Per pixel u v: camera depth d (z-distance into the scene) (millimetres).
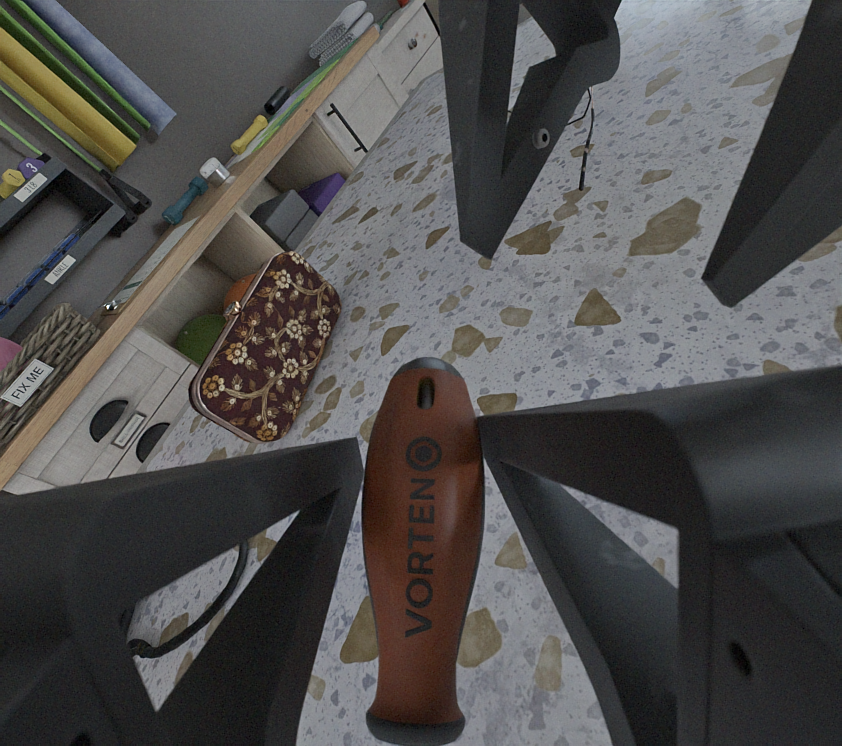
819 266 222
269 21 1605
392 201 620
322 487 80
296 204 1265
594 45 111
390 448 90
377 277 508
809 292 217
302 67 1714
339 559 84
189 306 1430
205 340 1275
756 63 342
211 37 1459
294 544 78
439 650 76
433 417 92
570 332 294
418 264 469
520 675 194
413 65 1687
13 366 798
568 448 51
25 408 821
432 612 77
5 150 1101
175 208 1271
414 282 452
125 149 1199
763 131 52
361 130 1392
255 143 1291
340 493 89
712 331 236
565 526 71
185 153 1419
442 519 82
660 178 330
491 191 102
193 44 1419
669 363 240
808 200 53
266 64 1605
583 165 370
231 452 469
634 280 288
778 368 206
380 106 1445
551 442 57
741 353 220
